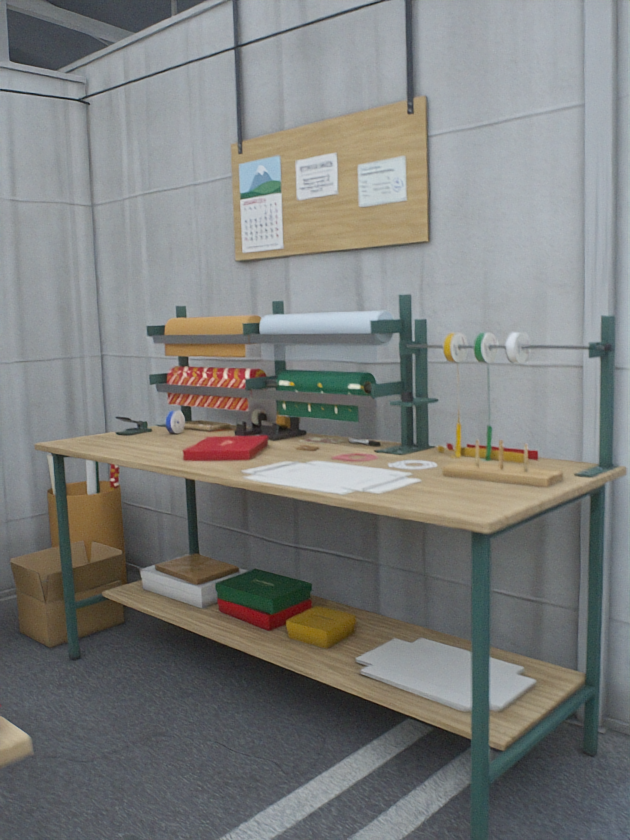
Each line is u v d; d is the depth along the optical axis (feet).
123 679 9.558
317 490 6.649
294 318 9.143
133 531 13.670
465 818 6.696
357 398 8.463
